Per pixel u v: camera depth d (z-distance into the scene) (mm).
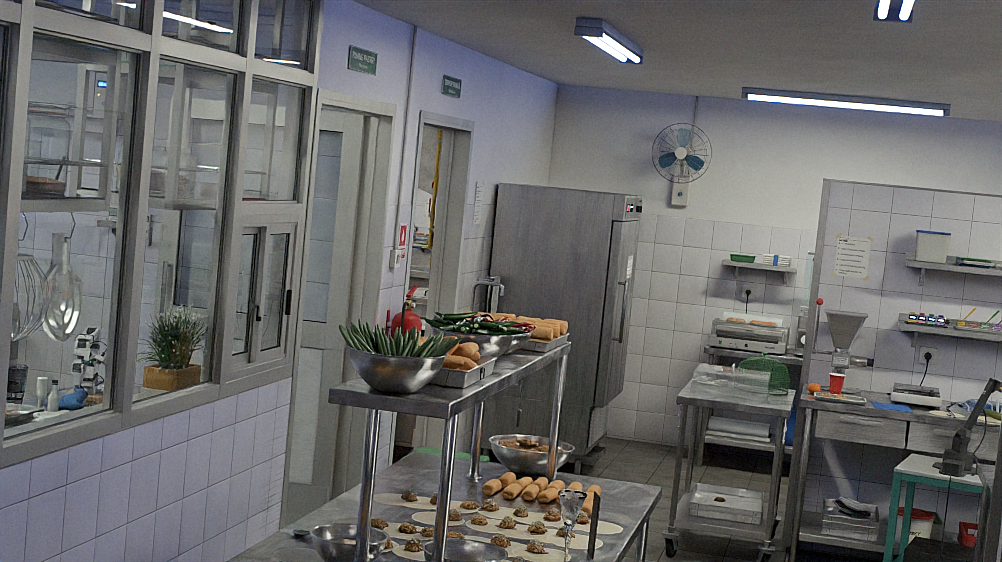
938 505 7586
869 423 6991
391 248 7021
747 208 10239
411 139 7152
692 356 10377
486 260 8942
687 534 7836
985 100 8122
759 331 9764
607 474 9214
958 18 4795
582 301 8860
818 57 6589
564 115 10498
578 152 10489
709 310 10332
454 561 3490
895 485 6531
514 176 9450
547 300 8908
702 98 10269
